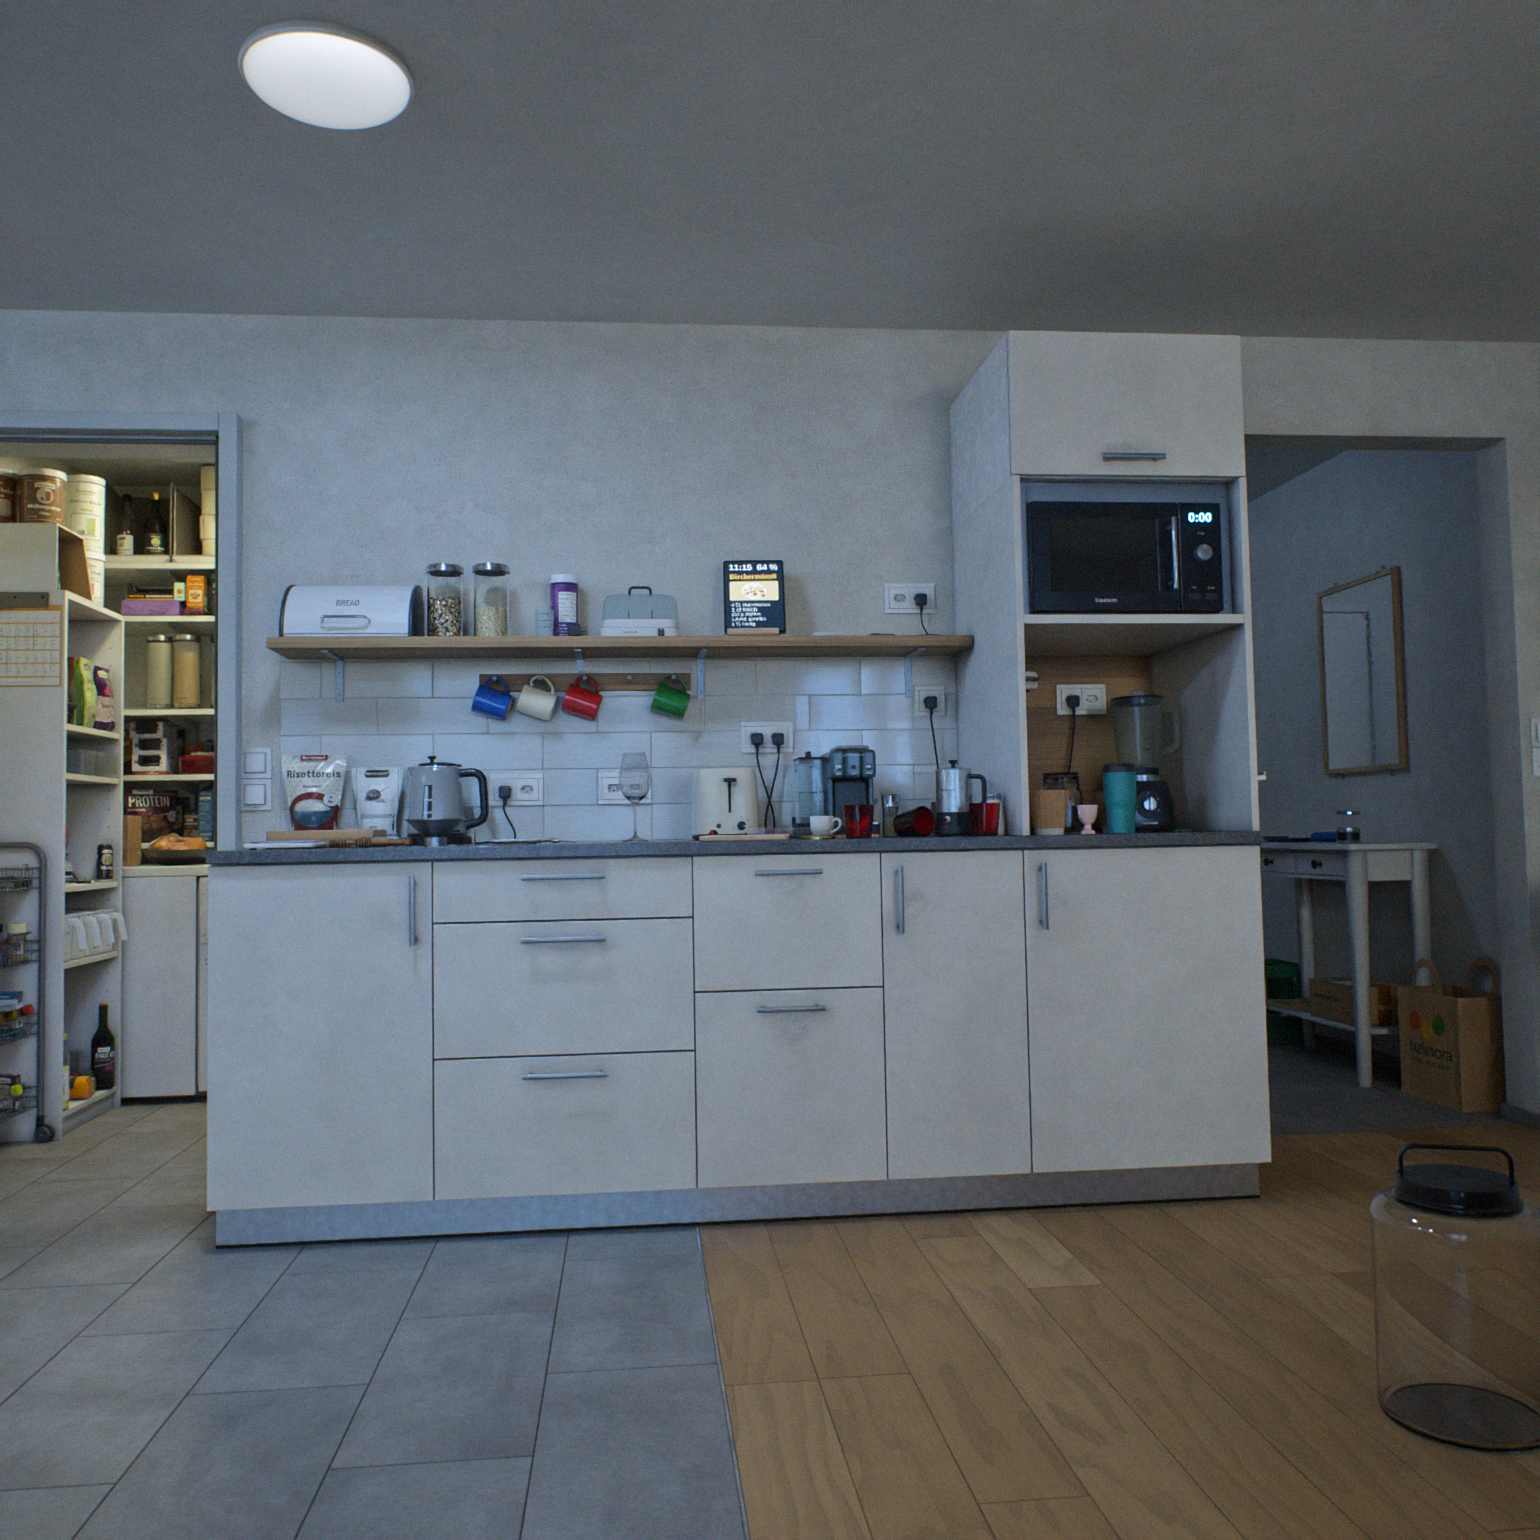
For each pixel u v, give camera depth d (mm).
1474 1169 2091
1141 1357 2283
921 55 2479
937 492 3818
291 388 3645
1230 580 3309
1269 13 2369
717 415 3764
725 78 2543
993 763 3401
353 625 3420
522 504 3693
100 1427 2082
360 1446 2001
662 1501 1820
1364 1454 1919
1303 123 2744
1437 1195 1986
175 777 4963
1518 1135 3829
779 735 3688
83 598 4340
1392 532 4870
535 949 3022
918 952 3113
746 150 2813
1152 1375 2207
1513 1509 1759
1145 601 3247
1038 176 2948
